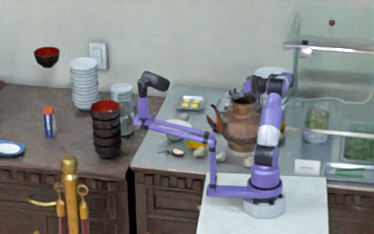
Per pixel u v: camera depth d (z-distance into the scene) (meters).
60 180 3.682
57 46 4.148
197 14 3.931
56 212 3.757
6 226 3.849
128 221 3.697
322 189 3.273
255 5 3.856
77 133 3.852
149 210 3.623
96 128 3.591
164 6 3.947
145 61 4.086
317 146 3.606
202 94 4.021
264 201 3.115
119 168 3.598
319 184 3.303
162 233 3.667
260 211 3.103
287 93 3.832
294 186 3.293
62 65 4.187
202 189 3.532
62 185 3.413
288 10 3.834
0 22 4.155
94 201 3.688
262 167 3.068
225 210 3.165
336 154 3.542
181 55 4.035
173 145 3.630
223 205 3.192
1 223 3.850
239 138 3.511
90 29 4.073
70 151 3.720
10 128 3.898
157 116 3.847
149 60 4.080
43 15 4.092
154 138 3.682
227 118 3.545
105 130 3.570
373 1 3.737
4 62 4.246
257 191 3.088
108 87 4.187
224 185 3.141
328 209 3.446
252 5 3.858
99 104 3.629
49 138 3.817
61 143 3.779
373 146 3.617
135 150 3.720
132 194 3.718
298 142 3.636
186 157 3.546
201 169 3.466
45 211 3.766
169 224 3.634
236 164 3.495
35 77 4.247
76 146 3.755
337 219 3.457
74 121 3.946
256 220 3.108
